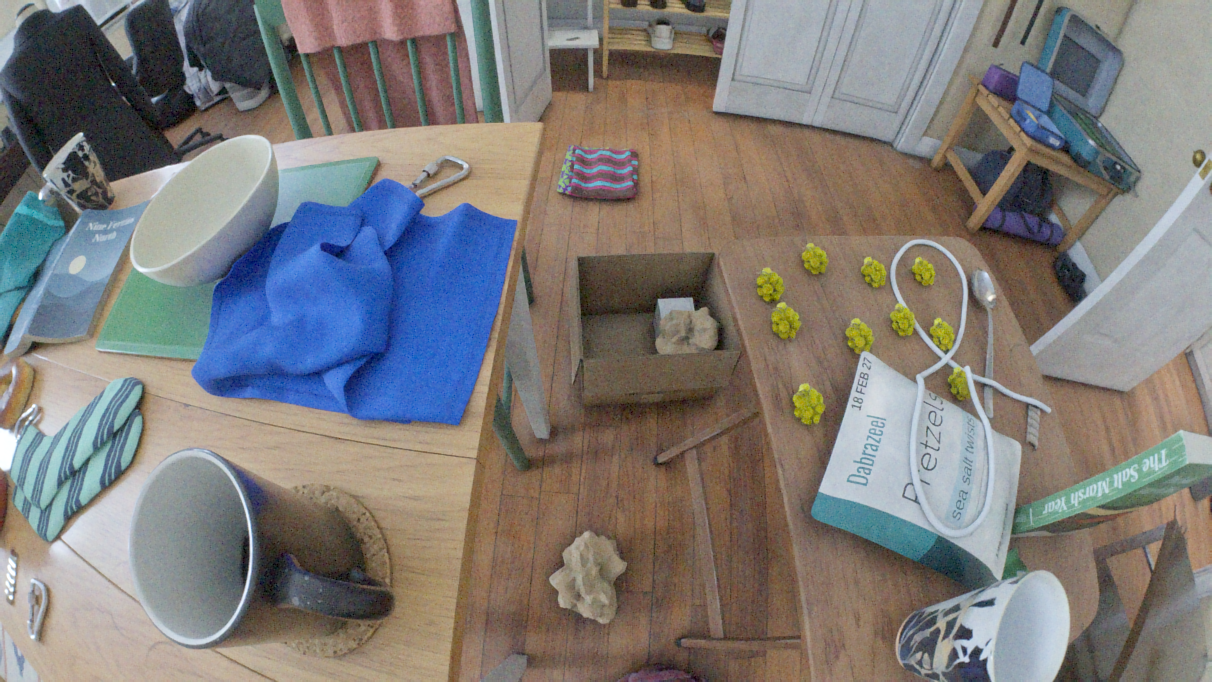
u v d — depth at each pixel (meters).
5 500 0.171
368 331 0.246
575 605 0.768
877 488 0.251
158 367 0.264
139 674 0.137
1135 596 0.488
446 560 0.204
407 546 0.207
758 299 0.380
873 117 1.527
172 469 0.130
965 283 0.382
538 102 1.568
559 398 1.042
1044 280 1.214
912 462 0.248
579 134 1.586
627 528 0.879
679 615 0.775
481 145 0.379
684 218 1.342
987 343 0.346
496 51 1.145
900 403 0.281
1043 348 0.888
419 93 0.650
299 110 0.647
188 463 0.134
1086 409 0.905
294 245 0.284
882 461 0.260
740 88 1.549
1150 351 0.691
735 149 1.538
